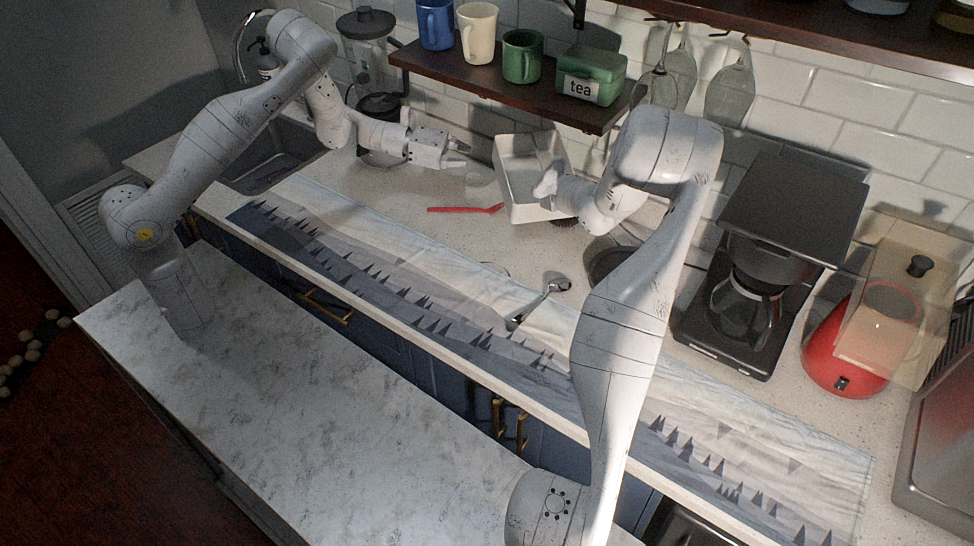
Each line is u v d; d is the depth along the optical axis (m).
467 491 0.925
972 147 0.901
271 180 1.768
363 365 1.100
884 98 0.931
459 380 1.239
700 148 0.576
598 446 0.580
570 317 1.181
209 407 1.040
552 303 1.208
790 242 0.865
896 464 0.951
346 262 1.303
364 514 0.901
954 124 0.897
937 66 0.687
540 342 1.136
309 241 1.354
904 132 0.944
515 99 1.128
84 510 1.810
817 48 0.750
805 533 0.875
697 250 1.318
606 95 1.076
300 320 1.181
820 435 0.988
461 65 1.228
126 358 1.119
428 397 1.049
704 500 0.913
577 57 1.083
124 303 1.221
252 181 1.765
